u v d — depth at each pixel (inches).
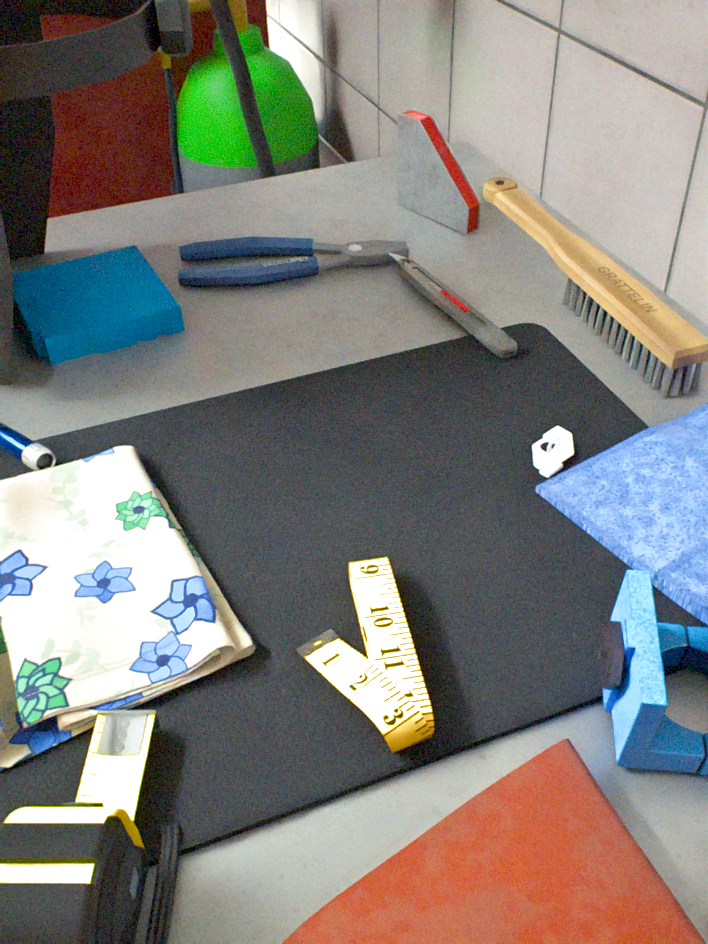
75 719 16.63
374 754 16.38
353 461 22.31
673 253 30.15
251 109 40.47
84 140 57.04
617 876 13.97
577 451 22.43
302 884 14.86
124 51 21.88
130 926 13.63
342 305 27.99
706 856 15.08
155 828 15.43
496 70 37.13
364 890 13.68
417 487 21.57
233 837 15.47
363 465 22.19
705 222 28.39
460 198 30.52
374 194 33.65
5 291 22.66
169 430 23.34
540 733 16.84
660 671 15.14
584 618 18.58
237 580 19.52
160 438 23.11
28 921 11.75
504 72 36.63
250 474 22.03
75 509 20.73
